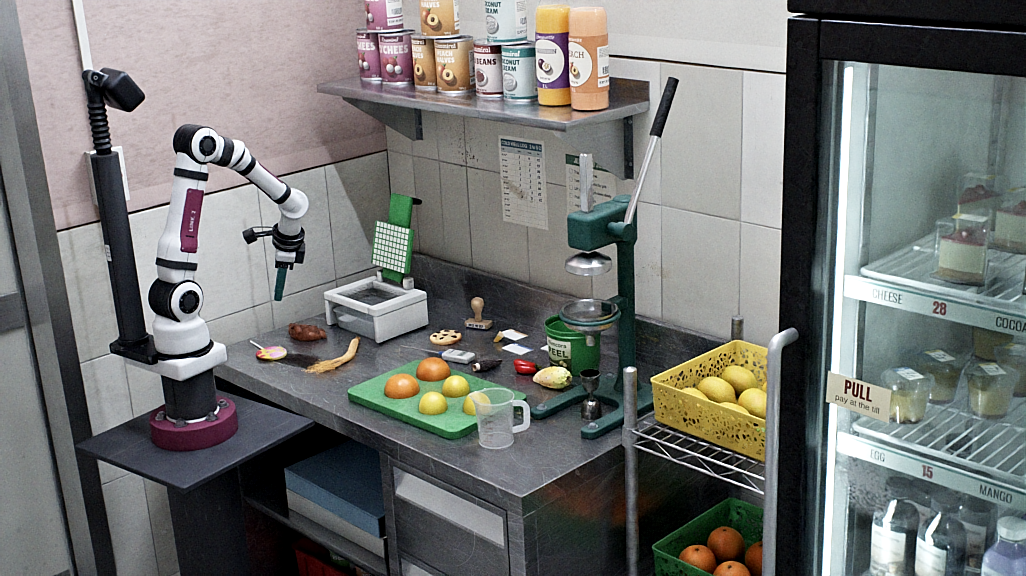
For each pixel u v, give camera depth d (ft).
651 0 8.083
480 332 9.554
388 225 9.712
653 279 8.732
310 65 9.761
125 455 7.918
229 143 7.903
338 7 9.836
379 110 9.779
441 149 9.988
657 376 7.515
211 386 8.041
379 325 9.355
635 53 8.292
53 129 8.383
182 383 7.899
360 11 9.997
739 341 7.985
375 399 8.314
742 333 8.111
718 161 8.049
